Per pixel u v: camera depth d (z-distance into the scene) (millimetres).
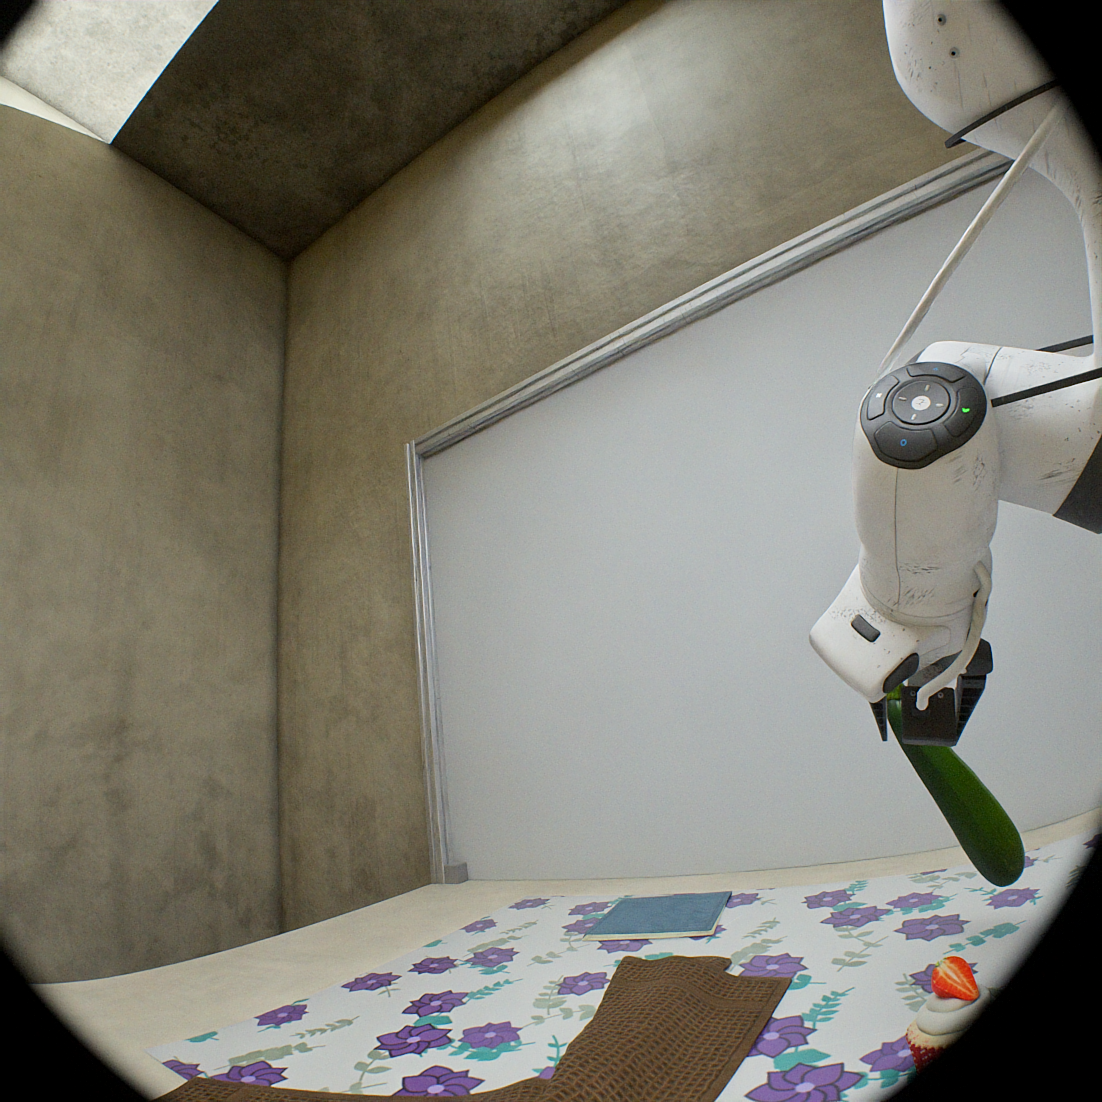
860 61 1294
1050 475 313
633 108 1666
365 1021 561
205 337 2103
